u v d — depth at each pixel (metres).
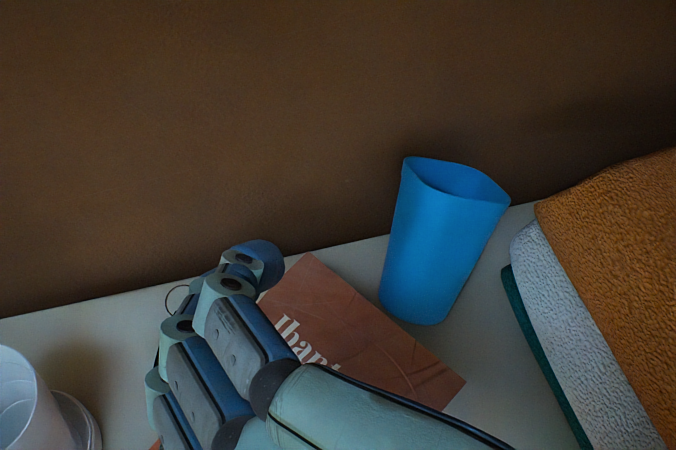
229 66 0.381
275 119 0.424
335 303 0.441
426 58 0.407
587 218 0.402
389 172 0.495
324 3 0.358
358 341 0.427
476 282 0.511
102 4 0.329
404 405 0.119
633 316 0.367
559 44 0.420
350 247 0.534
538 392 0.463
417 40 0.394
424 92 0.432
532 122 0.481
